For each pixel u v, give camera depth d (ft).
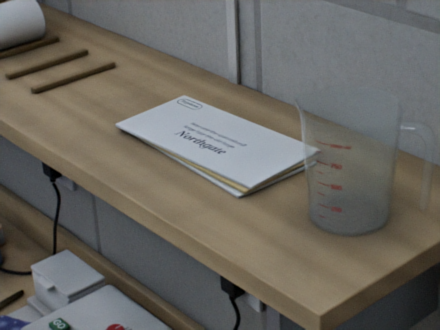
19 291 5.580
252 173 3.168
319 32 3.510
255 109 3.725
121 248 5.364
